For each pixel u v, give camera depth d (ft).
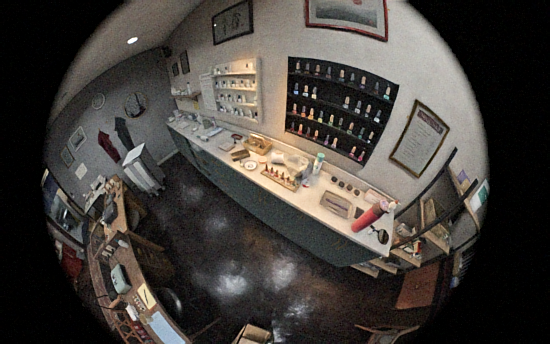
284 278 3.693
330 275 3.553
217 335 1.848
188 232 4.868
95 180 3.297
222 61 2.868
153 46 2.934
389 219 2.086
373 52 0.916
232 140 4.317
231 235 4.908
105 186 2.989
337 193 2.740
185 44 2.920
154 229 4.724
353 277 3.274
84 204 2.441
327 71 1.651
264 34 1.735
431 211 0.989
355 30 0.781
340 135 2.417
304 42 1.521
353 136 2.068
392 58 0.740
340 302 2.658
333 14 0.742
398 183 1.922
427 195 1.331
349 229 2.123
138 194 6.163
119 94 3.201
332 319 2.193
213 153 3.857
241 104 3.414
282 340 1.817
